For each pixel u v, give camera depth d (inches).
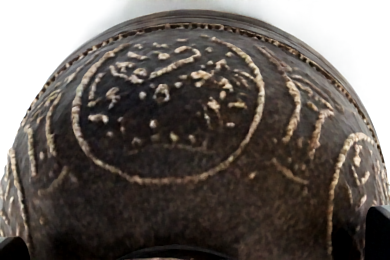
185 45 4.18
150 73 3.90
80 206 3.68
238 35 4.51
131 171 3.58
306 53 4.81
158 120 3.63
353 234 4.01
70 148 3.77
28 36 5.15
